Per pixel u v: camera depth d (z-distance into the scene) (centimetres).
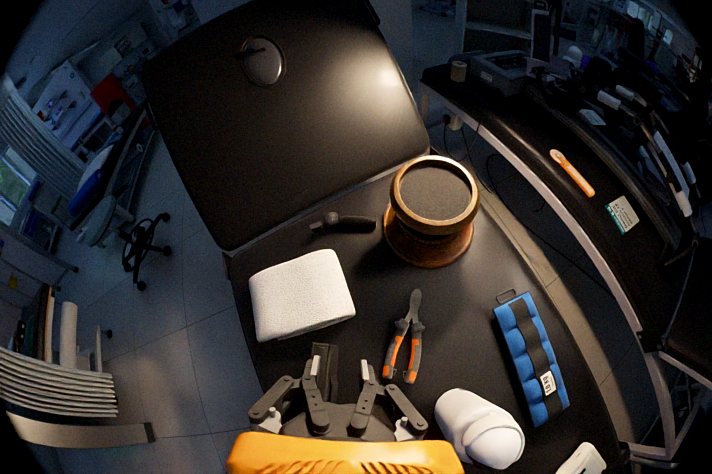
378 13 112.3
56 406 27.7
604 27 148.8
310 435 12.3
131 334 109.2
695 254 29.2
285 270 50.5
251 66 48.2
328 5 47.1
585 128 55.9
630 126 75.4
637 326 36.9
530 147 62.2
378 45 53.7
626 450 16.7
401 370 42.2
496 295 45.1
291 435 12.0
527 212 106.0
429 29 239.7
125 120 178.7
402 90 58.9
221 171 54.6
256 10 43.3
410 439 13.3
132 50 397.4
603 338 69.5
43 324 46.0
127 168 189.2
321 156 59.7
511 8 97.3
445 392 38.3
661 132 55.0
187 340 103.3
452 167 45.0
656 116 31.3
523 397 34.4
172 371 95.7
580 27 286.6
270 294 48.6
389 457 6.2
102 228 88.1
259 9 43.4
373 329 46.8
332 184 62.4
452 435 22.8
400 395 17.5
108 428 52.2
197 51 43.0
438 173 45.3
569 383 32.6
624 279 40.9
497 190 114.6
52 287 137.2
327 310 44.9
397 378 41.5
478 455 17.0
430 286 48.8
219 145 52.7
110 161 138.5
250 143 54.6
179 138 49.2
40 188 170.8
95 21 149.6
